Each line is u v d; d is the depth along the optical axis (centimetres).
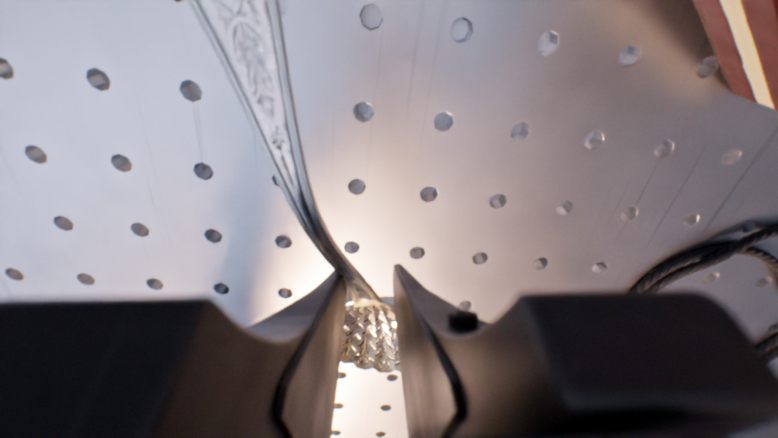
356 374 35.9
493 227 27.5
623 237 28.4
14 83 20.9
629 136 24.1
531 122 23.3
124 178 24.2
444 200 26.1
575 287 31.0
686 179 26.0
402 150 24.0
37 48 20.0
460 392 5.4
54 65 20.5
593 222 27.6
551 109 23.0
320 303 9.1
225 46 7.9
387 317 18.8
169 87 21.4
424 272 29.5
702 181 26.1
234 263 28.2
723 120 23.8
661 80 22.3
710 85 22.6
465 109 22.7
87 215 25.5
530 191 26.0
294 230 26.9
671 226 28.1
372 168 24.6
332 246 10.6
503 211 26.8
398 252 28.3
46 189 24.4
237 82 8.2
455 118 23.0
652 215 27.5
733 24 17.0
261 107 8.3
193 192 24.9
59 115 21.9
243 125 22.7
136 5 19.2
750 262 30.3
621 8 20.2
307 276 29.2
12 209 25.1
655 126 23.8
